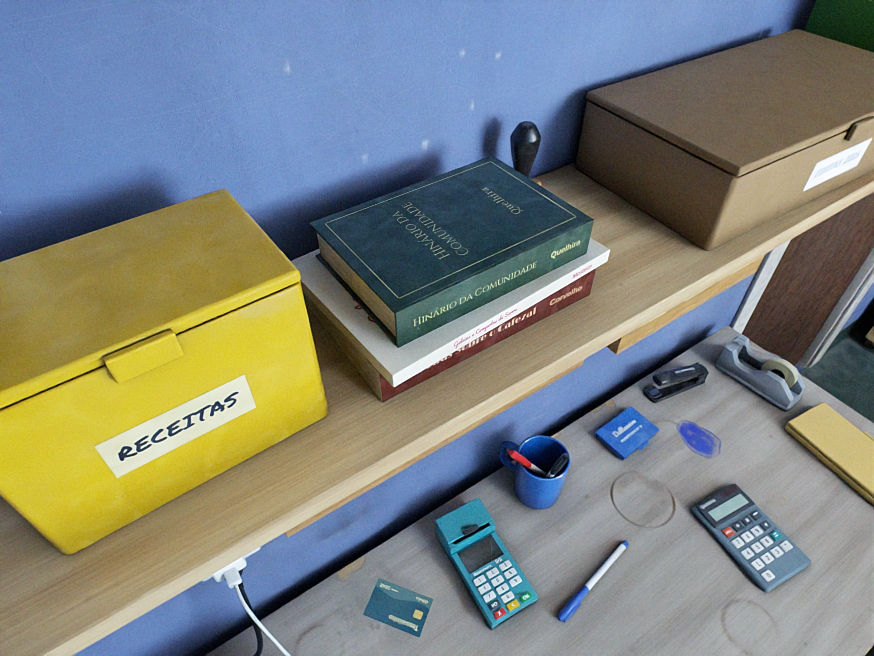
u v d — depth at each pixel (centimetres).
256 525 33.8
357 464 36.7
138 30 34.2
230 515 34.2
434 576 85.0
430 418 39.2
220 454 34.9
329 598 82.9
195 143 39.9
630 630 79.7
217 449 34.5
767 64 61.5
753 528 88.5
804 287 158.0
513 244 40.8
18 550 32.8
